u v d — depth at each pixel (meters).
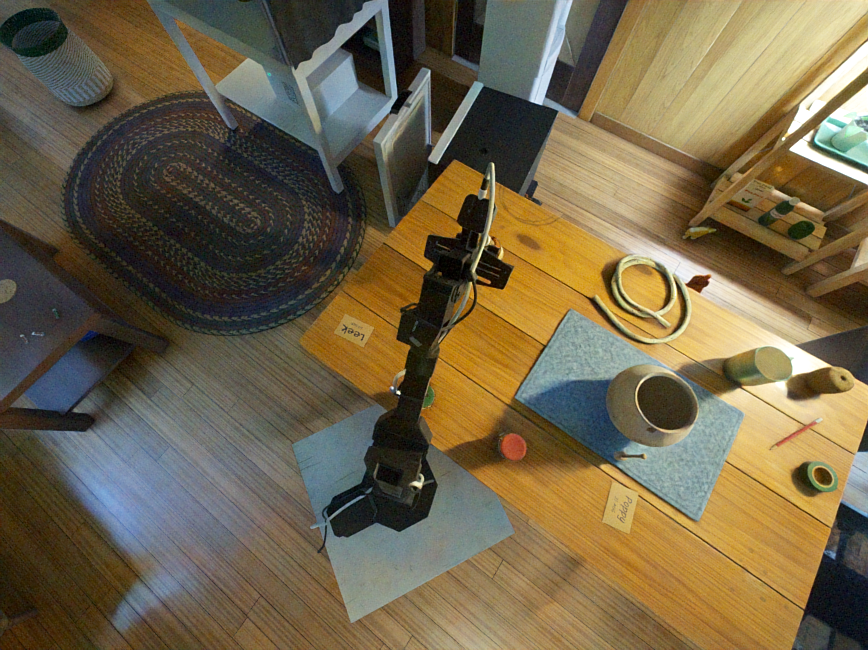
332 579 1.384
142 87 2.257
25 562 1.425
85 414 1.587
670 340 0.892
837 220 1.741
